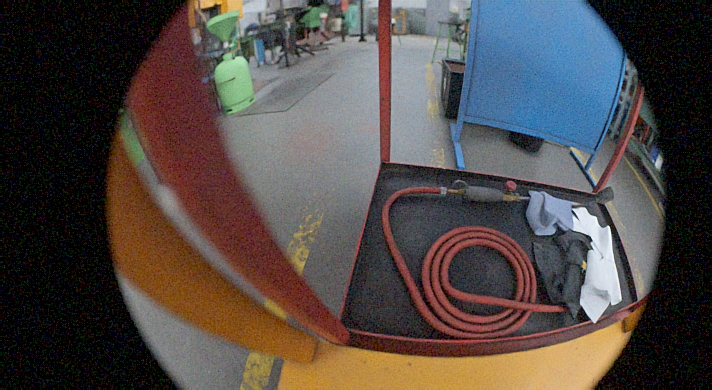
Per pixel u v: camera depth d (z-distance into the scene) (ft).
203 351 1.113
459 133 3.108
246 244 0.260
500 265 1.293
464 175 1.897
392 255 1.380
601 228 1.408
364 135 3.504
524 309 0.988
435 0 22.120
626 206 2.343
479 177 1.881
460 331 0.981
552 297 1.009
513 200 1.622
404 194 1.714
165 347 0.936
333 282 1.804
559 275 1.165
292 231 2.179
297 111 4.398
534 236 1.437
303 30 14.064
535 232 1.432
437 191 1.707
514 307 1.007
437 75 6.567
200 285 0.274
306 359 0.741
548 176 2.853
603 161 3.412
